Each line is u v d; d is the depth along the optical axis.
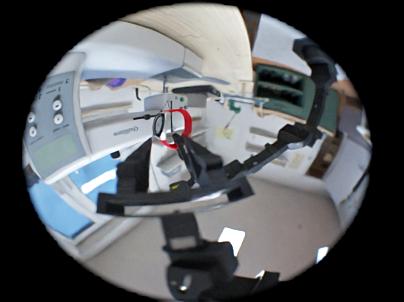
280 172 1.621
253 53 0.209
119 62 0.078
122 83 0.265
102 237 0.415
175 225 0.057
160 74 0.193
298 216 0.889
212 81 0.440
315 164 2.312
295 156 1.329
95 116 0.459
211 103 1.705
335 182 0.604
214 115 1.803
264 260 0.387
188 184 0.239
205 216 1.216
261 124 1.458
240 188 0.081
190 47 0.126
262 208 1.270
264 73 0.814
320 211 0.711
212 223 1.101
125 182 0.068
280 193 1.528
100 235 0.425
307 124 0.173
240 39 0.069
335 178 0.637
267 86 0.907
